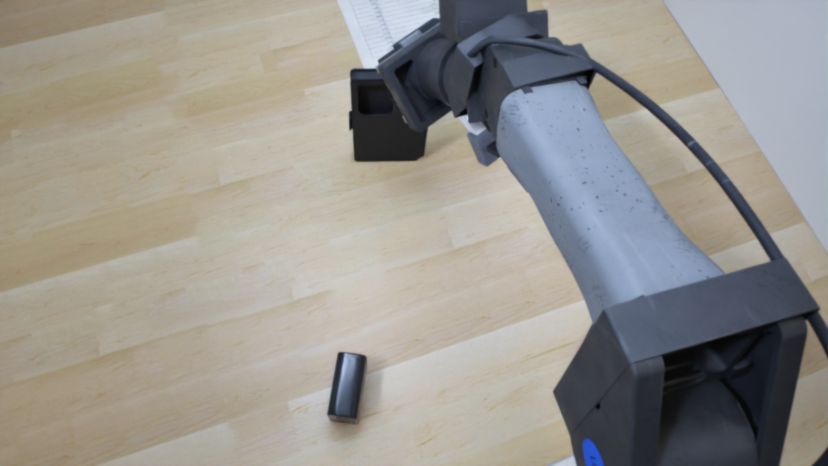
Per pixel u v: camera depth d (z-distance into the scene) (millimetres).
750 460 288
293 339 696
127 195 756
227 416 658
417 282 733
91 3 875
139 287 709
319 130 810
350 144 805
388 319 712
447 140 816
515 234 767
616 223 306
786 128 788
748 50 811
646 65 890
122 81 823
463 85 450
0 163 763
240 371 678
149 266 720
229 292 714
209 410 659
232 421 656
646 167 819
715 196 807
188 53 849
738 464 287
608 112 852
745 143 845
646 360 249
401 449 655
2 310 688
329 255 740
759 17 777
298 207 763
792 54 745
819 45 705
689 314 257
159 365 675
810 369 718
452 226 766
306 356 689
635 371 247
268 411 662
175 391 665
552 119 360
